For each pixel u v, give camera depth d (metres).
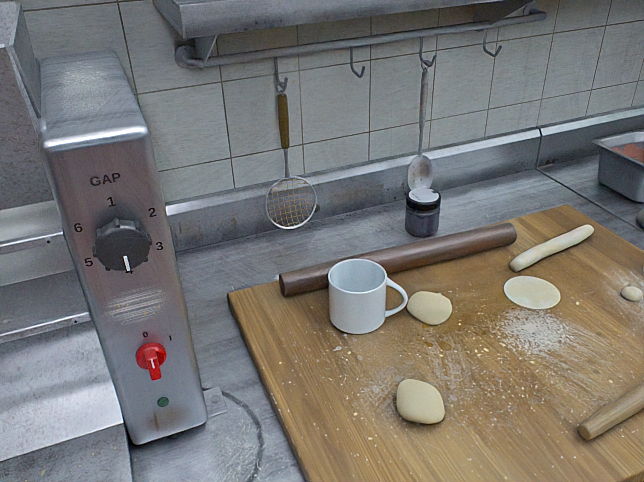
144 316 0.639
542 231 1.126
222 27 0.747
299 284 0.954
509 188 1.344
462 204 1.286
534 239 1.103
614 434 0.722
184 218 1.125
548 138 1.394
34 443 0.687
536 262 1.039
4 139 0.539
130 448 0.761
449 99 1.268
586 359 0.832
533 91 1.348
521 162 1.399
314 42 1.086
